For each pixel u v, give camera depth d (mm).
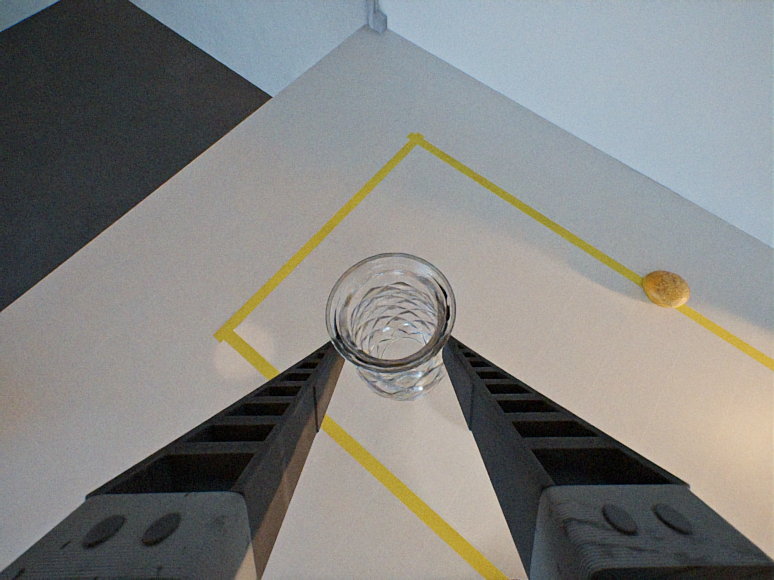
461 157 560
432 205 524
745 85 389
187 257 477
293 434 69
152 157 1561
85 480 377
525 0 466
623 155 557
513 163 559
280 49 1293
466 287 477
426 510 379
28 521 362
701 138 462
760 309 482
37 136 1577
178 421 402
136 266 469
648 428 419
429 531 372
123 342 432
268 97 1720
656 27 399
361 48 643
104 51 1789
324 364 101
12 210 1436
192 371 423
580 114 548
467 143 571
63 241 1395
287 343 439
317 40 1099
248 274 472
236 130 561
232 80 1752
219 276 469
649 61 430
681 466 406
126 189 1495
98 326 438
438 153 560
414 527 373
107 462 384
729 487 400
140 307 449
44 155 1541
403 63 633
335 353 115
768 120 401
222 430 65
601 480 59
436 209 522
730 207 512
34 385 410
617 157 567
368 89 606
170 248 481
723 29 364
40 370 416
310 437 83
